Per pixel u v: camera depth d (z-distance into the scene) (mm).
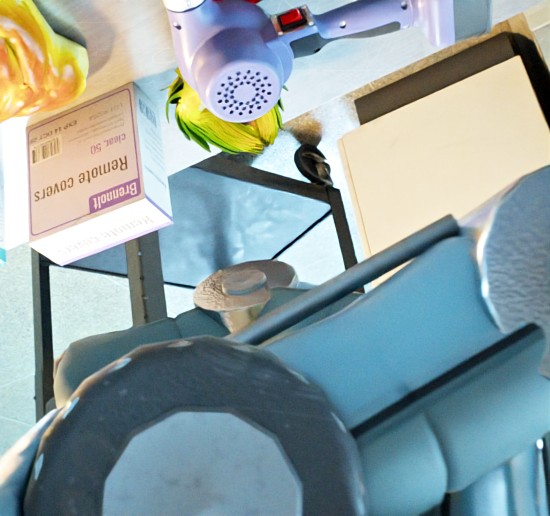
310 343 66
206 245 2437
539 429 67
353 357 65
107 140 772
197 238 2395
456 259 68
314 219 2413
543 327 65
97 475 56
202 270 2561
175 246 2413
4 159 858
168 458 57
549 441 90
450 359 64
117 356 117
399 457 62
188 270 2546
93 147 775
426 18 687
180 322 120
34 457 61
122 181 746
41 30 686
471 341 64
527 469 81
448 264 68
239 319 118
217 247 2457
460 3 670
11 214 943
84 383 58
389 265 73
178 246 2416
